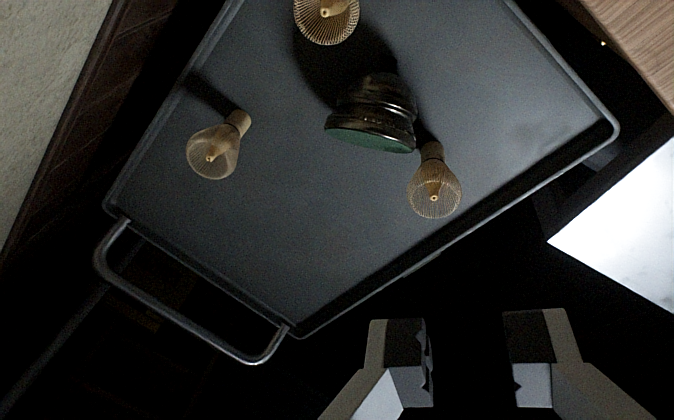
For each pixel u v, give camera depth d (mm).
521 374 99
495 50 445
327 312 730
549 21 1117
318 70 490
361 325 1953
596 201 625
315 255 659
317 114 522
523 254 1564
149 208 664
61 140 453
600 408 83
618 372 1835
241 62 501
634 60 372
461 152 518
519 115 480
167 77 714
